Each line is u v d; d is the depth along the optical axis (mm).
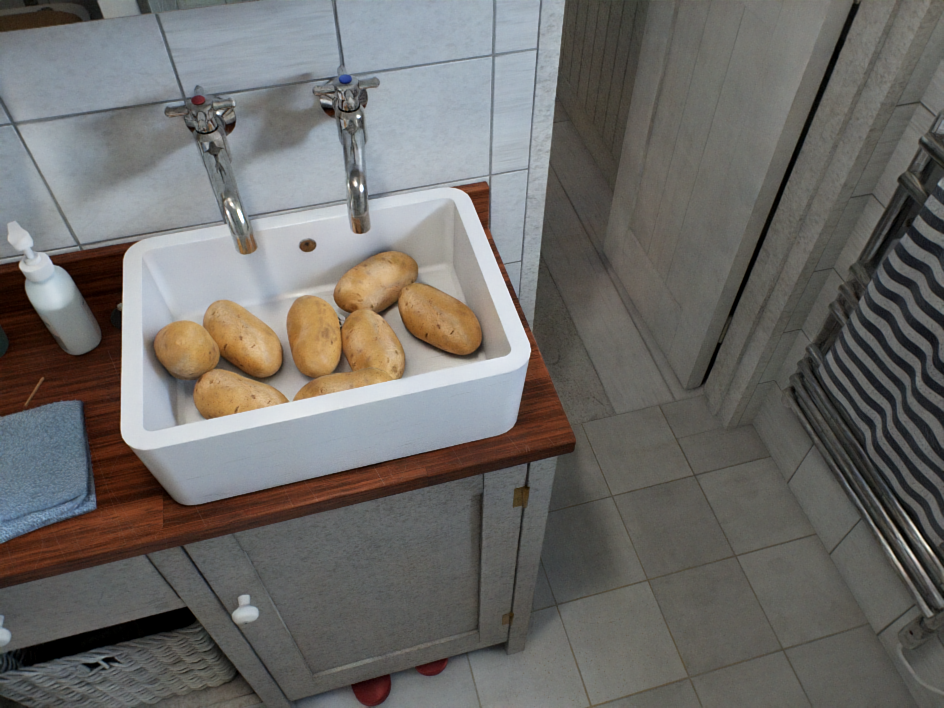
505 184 1054
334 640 1217
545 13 875
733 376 1726
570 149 2486
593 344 1982
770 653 1505
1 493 795
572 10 2383
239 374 891
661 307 1901
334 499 822
